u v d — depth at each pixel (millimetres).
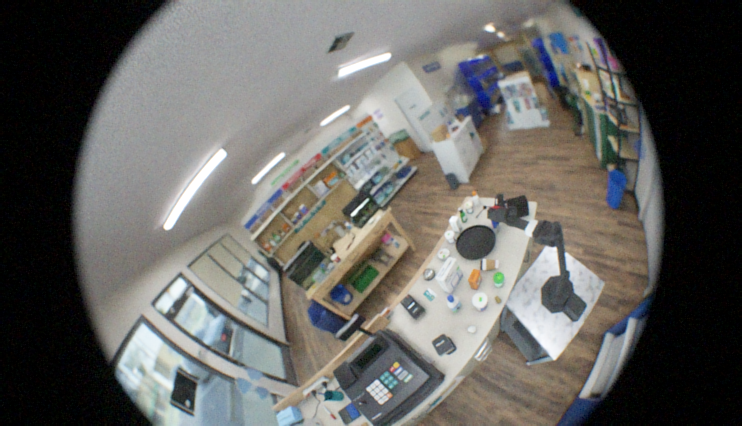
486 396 627
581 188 993
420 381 468
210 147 1091
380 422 386
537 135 2143
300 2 356
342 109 4860
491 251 841
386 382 514
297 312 3139
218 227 3702
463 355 545
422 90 3420
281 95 1428
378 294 2322
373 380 545
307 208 2203
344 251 2038
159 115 299
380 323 905
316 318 2208
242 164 2312
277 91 1285
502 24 1429
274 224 2011
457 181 2999
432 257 1126
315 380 738
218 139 1121
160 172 587
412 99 3928
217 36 245
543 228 409
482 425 410
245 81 773
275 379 1434
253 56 594
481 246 915
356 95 4184
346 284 2639
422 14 962
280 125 2287
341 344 1966
